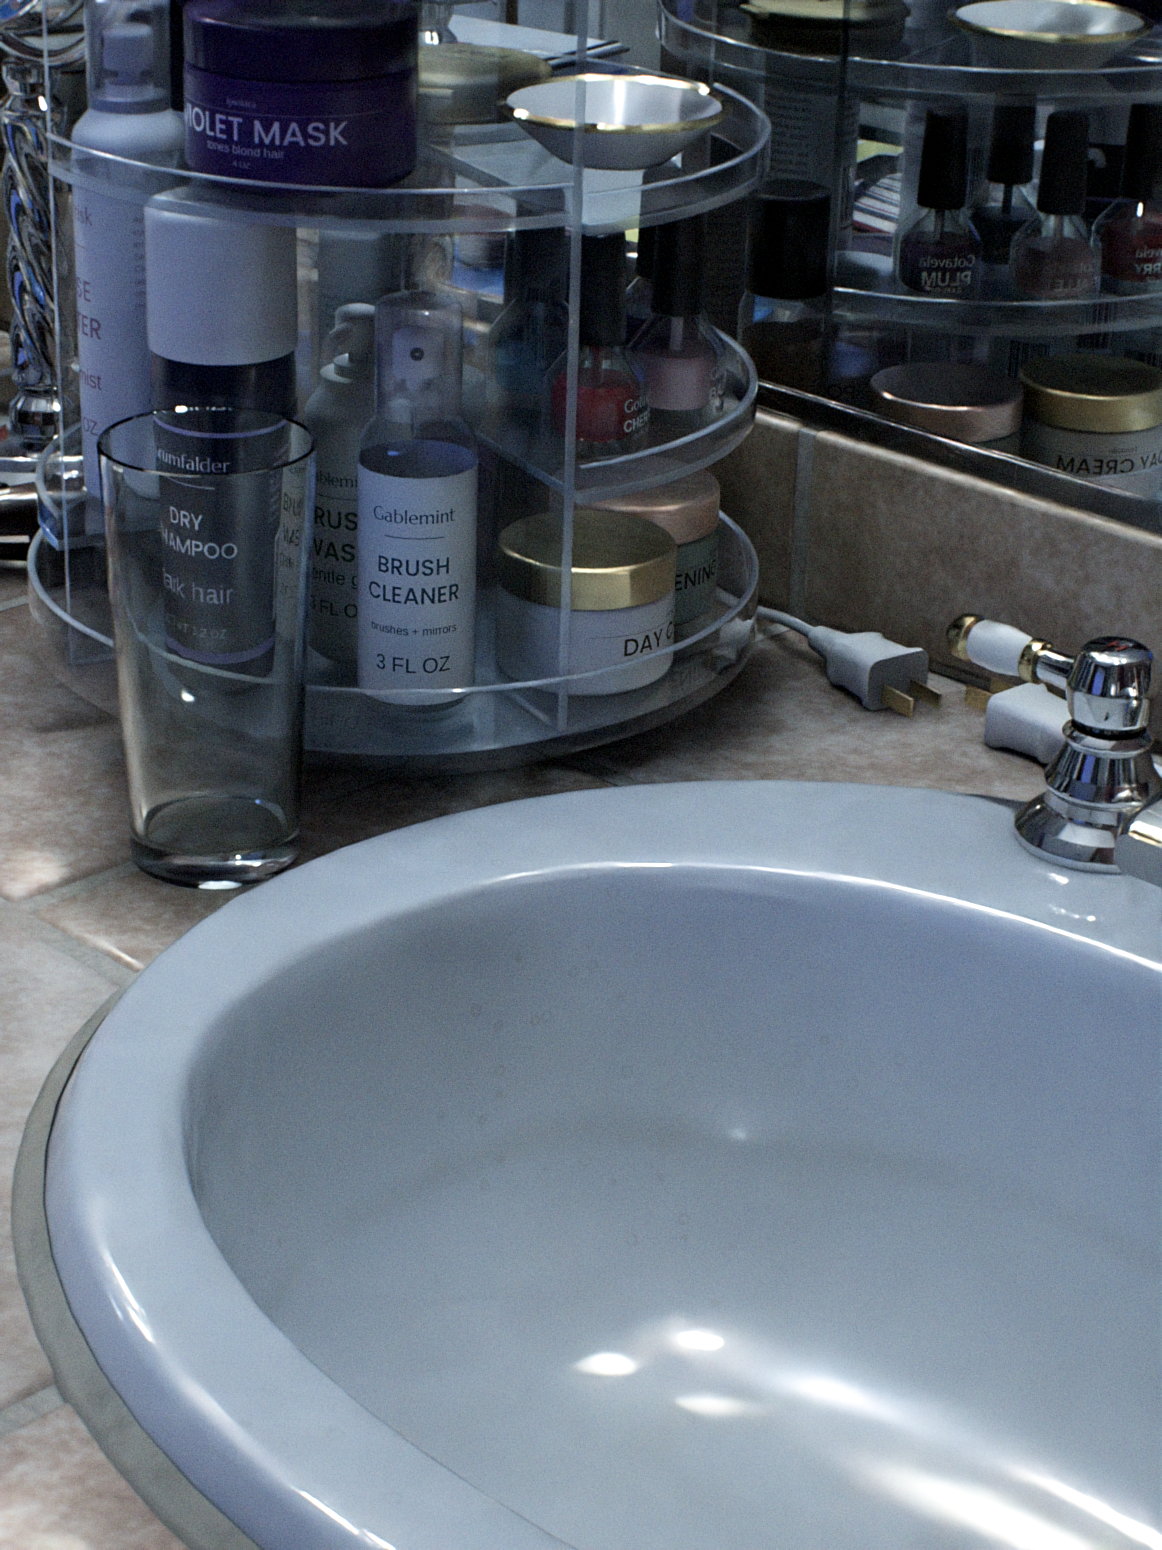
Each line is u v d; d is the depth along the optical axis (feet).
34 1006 2.929
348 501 3.410
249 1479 2.215
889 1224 3.136
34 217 4.167
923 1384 3.062
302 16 3.105
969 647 3.220
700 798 3.258
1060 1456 2.974
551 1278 3.122
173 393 3.250
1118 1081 2.998
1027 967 3.032
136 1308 2.386
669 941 3.144
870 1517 2.944
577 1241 3.147
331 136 3.091
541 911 3.108
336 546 3.434
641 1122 3.177
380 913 3.014
